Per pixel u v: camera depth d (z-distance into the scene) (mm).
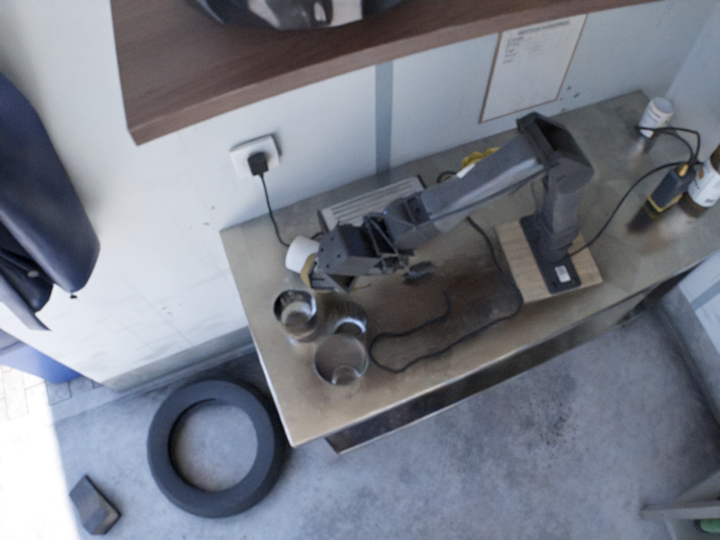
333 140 1019
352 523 1498
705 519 1253
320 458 1587
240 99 409
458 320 1019
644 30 1067
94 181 837
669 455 1544
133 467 1572
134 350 1451
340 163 1094
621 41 1077
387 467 1572
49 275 784
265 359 992
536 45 978
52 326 1158
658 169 1175
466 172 703
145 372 1617
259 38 427
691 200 1135
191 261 1182
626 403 1631
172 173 909
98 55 637
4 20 521
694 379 1654
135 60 423
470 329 1010
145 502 1522
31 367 1482
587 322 1574
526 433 1604
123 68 419
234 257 1090
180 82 406
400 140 1107
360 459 1584
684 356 1693
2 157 647
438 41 438
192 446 1605
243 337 1688
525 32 932
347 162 1101
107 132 762
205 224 1084
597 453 1564
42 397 1672
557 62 1052
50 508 1499
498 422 1623
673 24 1083
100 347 1350
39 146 689
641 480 1515
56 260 758
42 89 636
